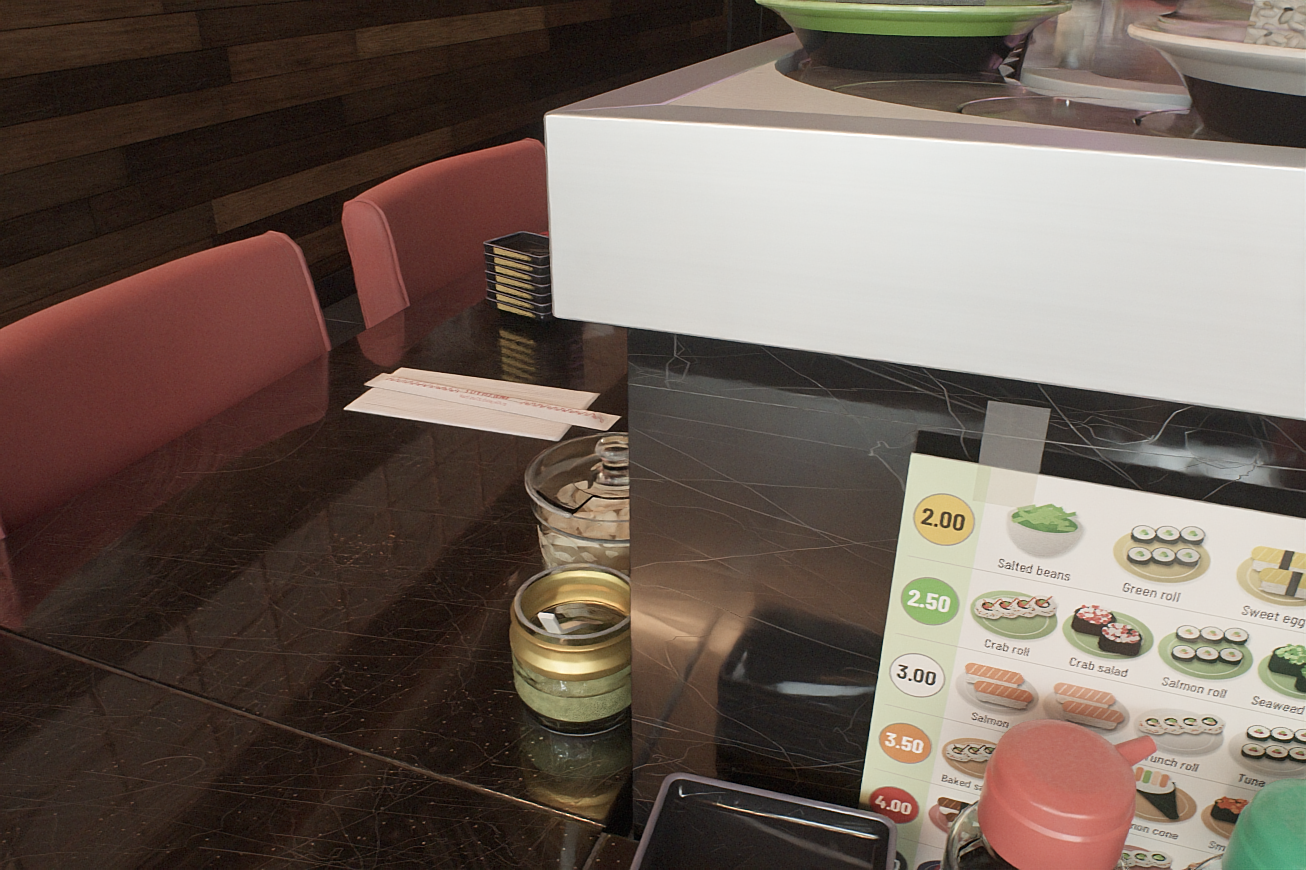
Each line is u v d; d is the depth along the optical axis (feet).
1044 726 1.044
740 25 23.553
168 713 1.749
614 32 16.977
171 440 2.922
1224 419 0.969
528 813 1.552
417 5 11.532
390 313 3.942
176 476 2.538
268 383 3.261
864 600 1.214
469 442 2.710
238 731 1.711
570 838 1.508
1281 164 0.805
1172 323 0.888
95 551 2.221
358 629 1.971
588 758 1.659
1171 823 1.152
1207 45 0.885
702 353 1.149
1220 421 0.971
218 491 2.469
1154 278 0.877
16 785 1.589
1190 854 1.161
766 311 1.028
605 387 3.040
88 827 1.514
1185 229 0.851
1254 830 0.933
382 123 11.292
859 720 1.297
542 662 1.634
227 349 3.116
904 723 1.231
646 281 1.063
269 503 2.416
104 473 2.680
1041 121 1.061
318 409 2.903
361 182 11.123
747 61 1.466
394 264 3.860
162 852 1.475
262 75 9.401
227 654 1.899
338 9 10.247
